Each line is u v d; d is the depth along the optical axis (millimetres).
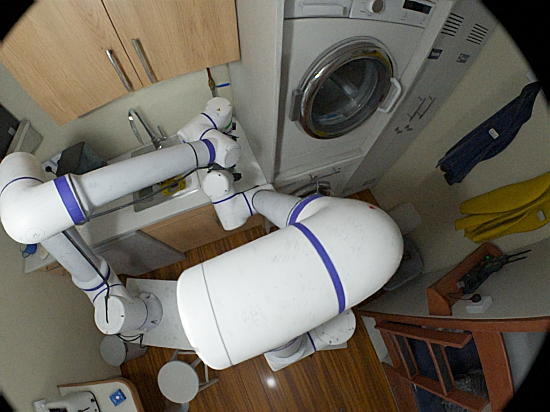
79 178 345
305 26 410
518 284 471
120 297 696
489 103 665
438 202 1257
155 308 863
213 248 1839
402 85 679
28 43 298
